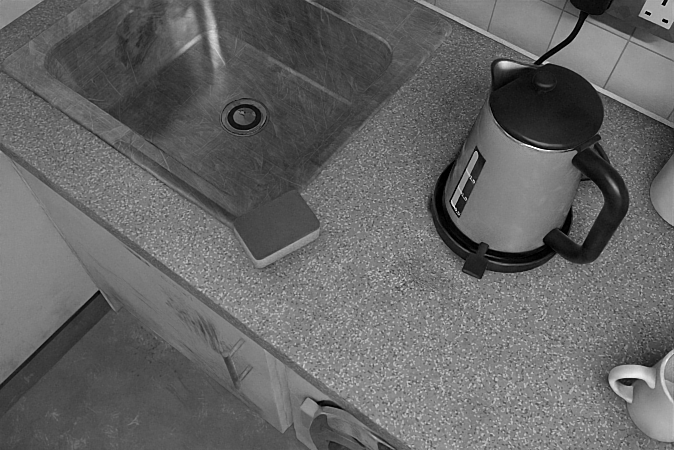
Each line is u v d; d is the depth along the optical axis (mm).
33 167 889
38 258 1407
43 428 1594
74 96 953
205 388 1651
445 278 807
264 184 1084
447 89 972
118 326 1735
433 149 912
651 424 685
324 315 779
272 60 1232
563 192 709
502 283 804
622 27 877
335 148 906
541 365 750
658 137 928
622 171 896
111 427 1597
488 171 707
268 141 1131
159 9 1146
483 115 694
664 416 657
